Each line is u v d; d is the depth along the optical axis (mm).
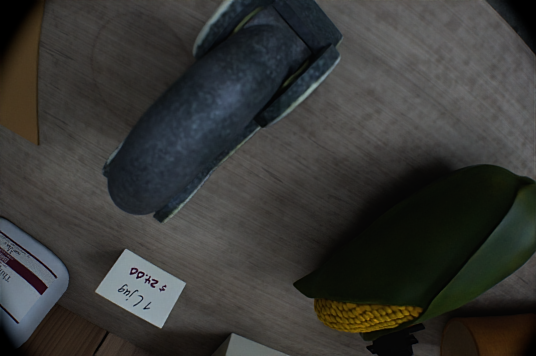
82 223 219
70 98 155
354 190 159
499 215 96
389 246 127
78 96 154
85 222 217
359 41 117
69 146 176
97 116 159
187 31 125
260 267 209
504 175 105
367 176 152
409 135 136
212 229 195
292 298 224
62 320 318
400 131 135
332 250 187
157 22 125
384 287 125
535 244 96
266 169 160
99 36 132
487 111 122
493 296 189
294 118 141
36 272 228
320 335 249
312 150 149
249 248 200
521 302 188
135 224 206
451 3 101
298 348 270
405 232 122
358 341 246
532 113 117
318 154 150
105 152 173
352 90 129
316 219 175
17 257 222
